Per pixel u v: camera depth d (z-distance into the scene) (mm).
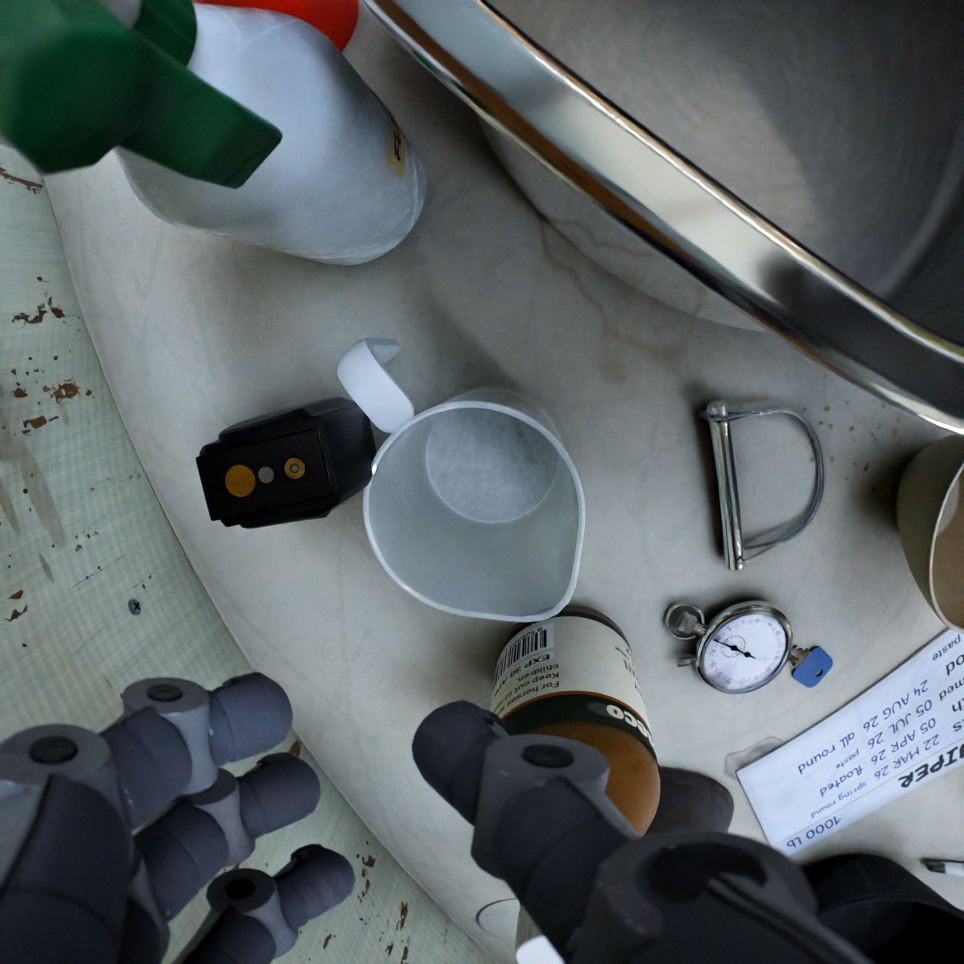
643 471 265
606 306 249
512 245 248
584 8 210
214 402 281
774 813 305
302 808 100
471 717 93
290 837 268
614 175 77
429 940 319
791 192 222
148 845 69
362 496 284
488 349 260
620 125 75
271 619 307
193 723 79
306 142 125
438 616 294
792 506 260
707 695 290
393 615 297
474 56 74
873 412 243
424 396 268
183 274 266
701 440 258
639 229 80
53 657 186
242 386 277
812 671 277
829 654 276
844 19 194
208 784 81
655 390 256
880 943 326
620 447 264
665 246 80
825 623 272
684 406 256
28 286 233
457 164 241
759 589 272
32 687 169
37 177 253
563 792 66
